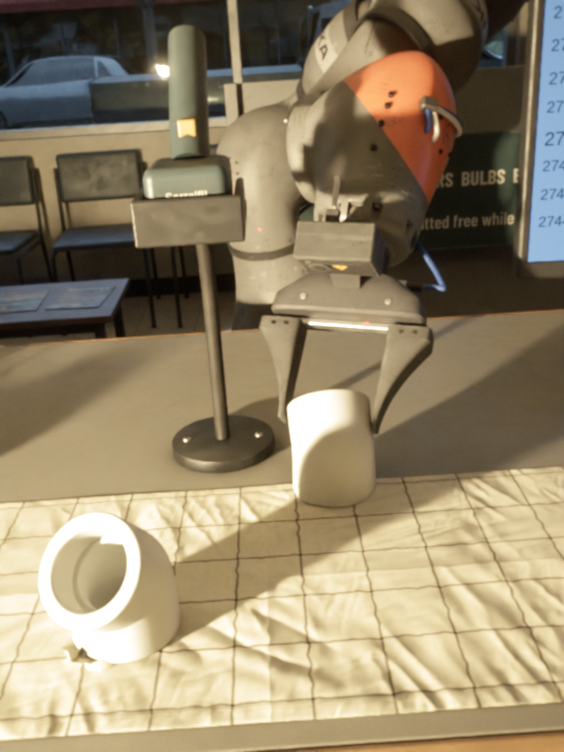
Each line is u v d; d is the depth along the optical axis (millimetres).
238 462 714
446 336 1010
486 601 531
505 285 2196
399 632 508
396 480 685
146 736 444
